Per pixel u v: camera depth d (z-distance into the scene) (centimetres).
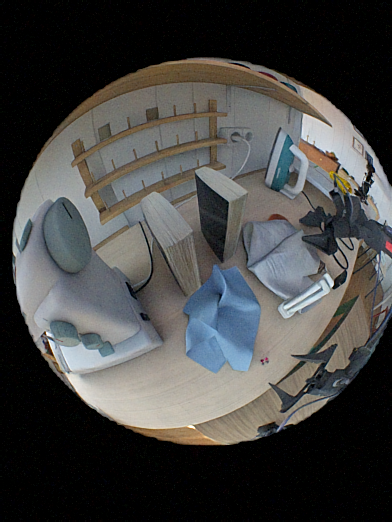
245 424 13.9
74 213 9.4
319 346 28.2
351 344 21.8
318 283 15.5
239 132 35.6
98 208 31.6
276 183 48.0
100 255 36.9
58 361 9.7
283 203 46.7
